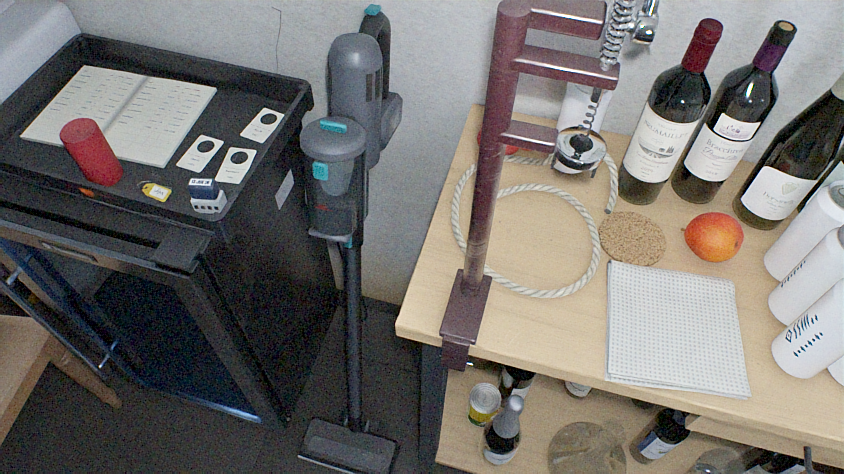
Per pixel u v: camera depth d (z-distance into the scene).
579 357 0.745
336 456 1.479
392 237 1.449
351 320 1.202
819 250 0.682
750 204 0.848
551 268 0.825
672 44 0.837
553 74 0.467
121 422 1.576
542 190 0.903
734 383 0.717
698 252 0.810
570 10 0.452
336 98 0.865
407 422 1.591
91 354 1.694
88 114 1.069
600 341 0.759
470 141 0.970
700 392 0.715
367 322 1.769
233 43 1.080
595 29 0.451
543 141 0.529
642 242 0.845
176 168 1.001
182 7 1.044
